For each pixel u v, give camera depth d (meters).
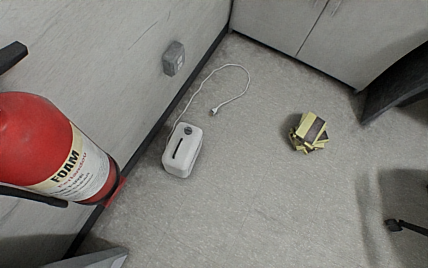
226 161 1.238
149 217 1.111
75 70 0.528
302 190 1.206
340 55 1.261
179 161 0.994
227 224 1.121
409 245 1.133
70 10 0.430
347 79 1.368
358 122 1.382
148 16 0.683
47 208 0.678
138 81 0.820
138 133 1.049
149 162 1.210
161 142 1.256
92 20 0.497
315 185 1.220
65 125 0.371
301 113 1.378
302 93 1.432
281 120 1.353
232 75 1.450
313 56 1.365
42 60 0.430
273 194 1.189
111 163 0.602
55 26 0.418
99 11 0.502
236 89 1.414
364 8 0.993
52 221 0.736
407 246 1.130
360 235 1.133
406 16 0.960
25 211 0.587
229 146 1.272
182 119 1.315
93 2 0.472
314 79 1.479
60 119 0.357
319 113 1.386
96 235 1.065
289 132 1.288
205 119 1.325
